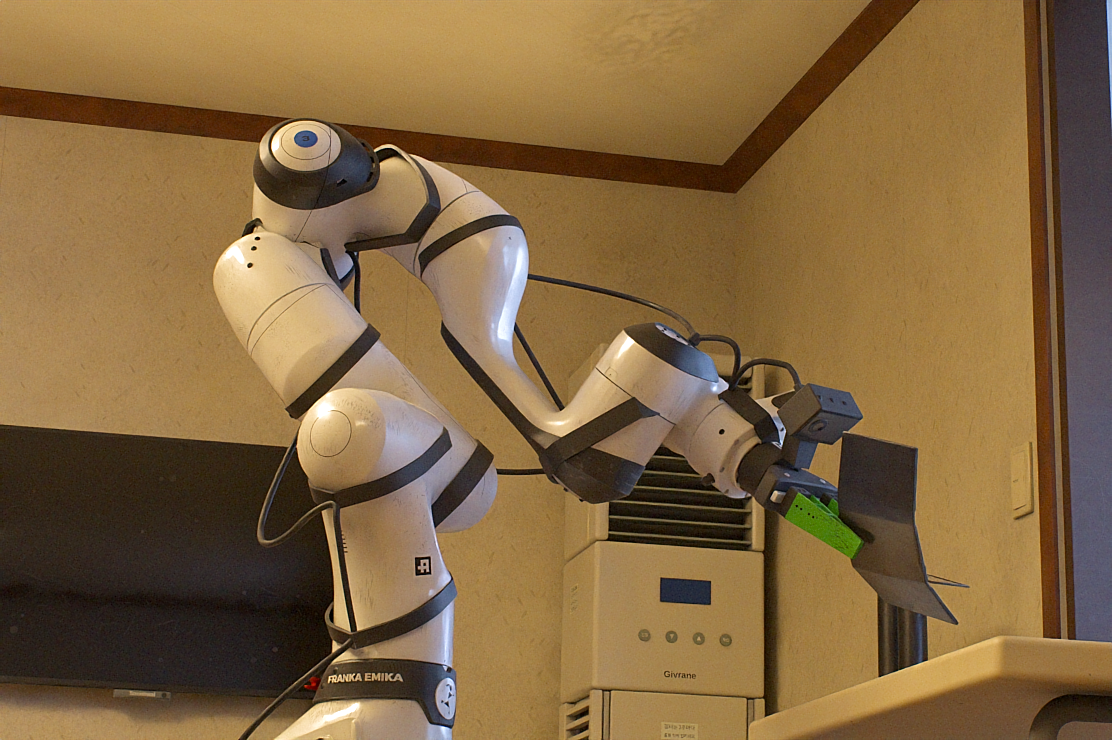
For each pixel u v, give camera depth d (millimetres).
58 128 5278
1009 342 3985
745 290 5493
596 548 4961
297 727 2099
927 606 2155
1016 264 3986
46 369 5130
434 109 5292
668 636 4942
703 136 5414
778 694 5004
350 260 2388
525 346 2385
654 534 5066
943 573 4178
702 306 5544
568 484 2237
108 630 4938
